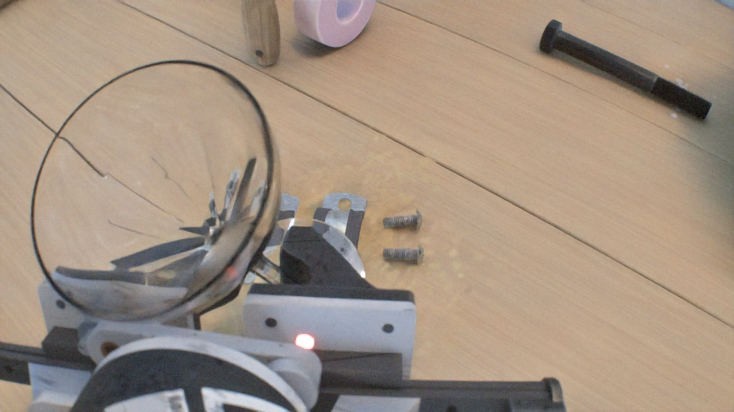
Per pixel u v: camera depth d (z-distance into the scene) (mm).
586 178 342
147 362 107
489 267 296
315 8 383
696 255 302
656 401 244
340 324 139
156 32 443
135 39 436
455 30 450
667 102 393
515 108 385
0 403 235
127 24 452
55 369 136
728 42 467
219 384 105
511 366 258
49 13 469
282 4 472
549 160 351
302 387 119
